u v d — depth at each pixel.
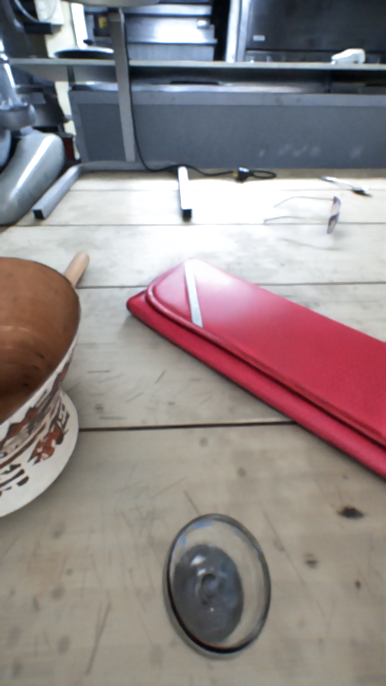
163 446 0.256
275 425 0.273
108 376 0.313
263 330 0.321
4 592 0.184
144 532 0.208
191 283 0.385
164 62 0.929
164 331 0.341
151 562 0.196
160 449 0.254
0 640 0.168
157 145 1.057
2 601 0.181
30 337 0.230
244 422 0.276
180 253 0.522
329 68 0.957
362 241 0.568
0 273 0.222
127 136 0.862
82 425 0.270
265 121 1.021
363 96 0.982
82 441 0.258
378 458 0.231
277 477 0.238
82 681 0.158
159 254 0.519
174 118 1.003
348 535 0.209
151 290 0.375
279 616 0.177
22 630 0.172
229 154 1.087
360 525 0.213
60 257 0.506
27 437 0.171
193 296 0.364
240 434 0.265
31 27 0.677
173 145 1.059
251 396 0.296
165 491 0.229
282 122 1.025
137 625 0.174
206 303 0.355
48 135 0.826
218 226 0.614
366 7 2.608
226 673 0.160
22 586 0.186
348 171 0.960
